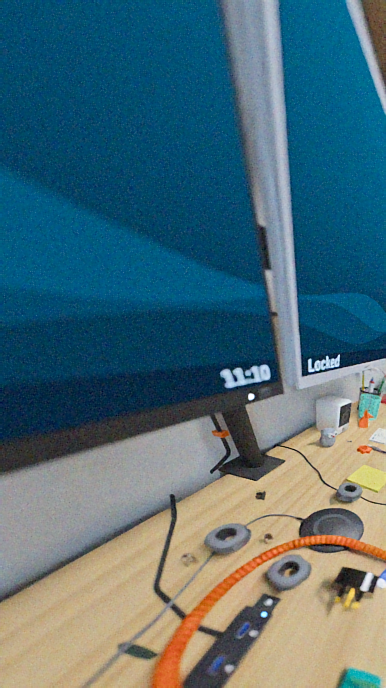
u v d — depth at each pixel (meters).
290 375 0.275
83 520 0.252
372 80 0.188
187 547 0.276
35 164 0.078
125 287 0.110
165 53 0.092
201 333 0.151
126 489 0.279
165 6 0.088
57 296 0.094
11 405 0.095
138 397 0.134
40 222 0.084
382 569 0.299
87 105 0.082
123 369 0.123
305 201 0.179
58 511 0.229
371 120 0.205
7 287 0.083
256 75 0.129
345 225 0.233
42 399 0.102
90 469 0.238
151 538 0.277
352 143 0.197
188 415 0.168
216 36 0.102
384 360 0.585
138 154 0.097
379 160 0.238
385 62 0.342
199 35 0.098
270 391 0.237
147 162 0.100
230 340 0.172
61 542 0.242
